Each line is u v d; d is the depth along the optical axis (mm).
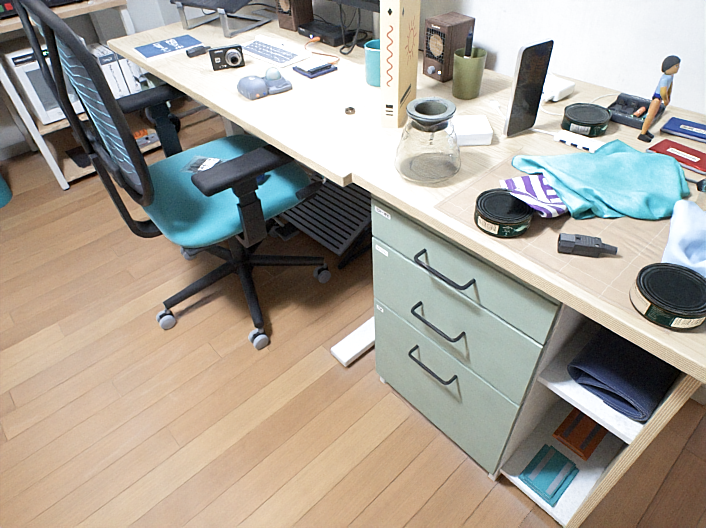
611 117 917
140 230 1282
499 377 871
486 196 708
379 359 1245
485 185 783
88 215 2054
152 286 1703
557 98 989
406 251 897
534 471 1082
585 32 1020
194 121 2688
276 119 1052
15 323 1604
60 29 811
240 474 1184
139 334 1539
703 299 538
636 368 775
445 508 1100
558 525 1061
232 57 1260
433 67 1144
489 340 837
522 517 1077
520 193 682
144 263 1799
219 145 1513
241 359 1444
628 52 977
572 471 1086
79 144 2435
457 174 813
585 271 624
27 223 2033
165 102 1442
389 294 1030
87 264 1812
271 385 1371
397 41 869
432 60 1141
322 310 1575
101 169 1132
